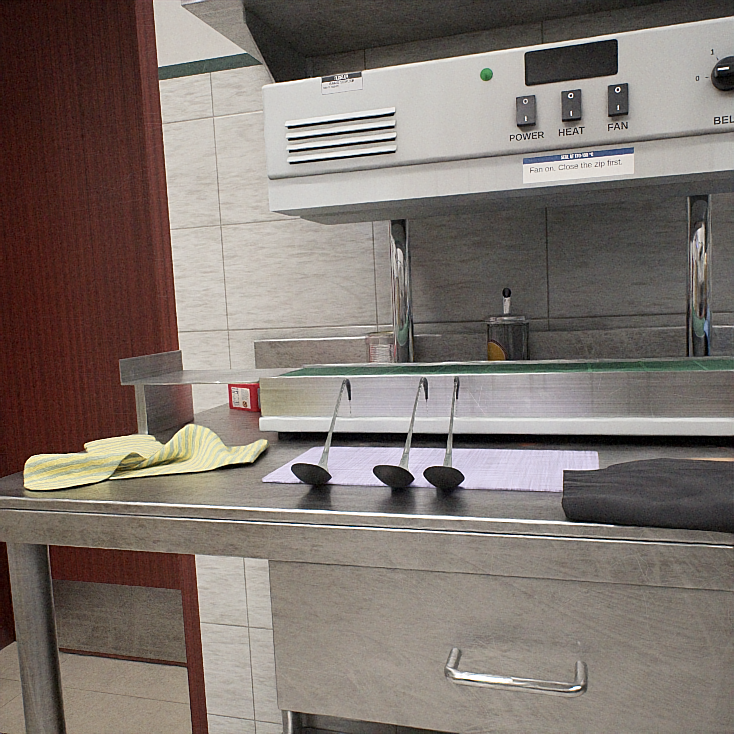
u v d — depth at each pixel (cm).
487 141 74.7
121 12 186.9
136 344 197.1
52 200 199.7
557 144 72.8
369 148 78.3
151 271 193.1
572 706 53.9
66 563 212.7
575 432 75.5
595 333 114.8
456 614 55.8
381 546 55.9
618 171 71.8
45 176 199.5
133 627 208.1
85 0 189.6
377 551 56.1
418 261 123.5
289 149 80.7
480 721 56.2
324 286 129.1
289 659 60.6
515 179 74.8
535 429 76.6
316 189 81.2
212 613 143.9
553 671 54.1
